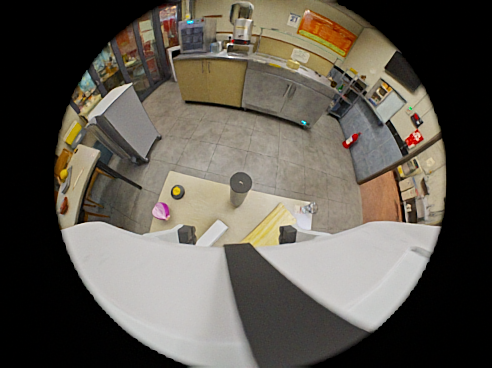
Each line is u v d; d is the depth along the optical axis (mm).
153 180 1123
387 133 1008
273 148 1544
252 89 1308
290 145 1621
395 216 1599
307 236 72
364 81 1277
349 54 1419
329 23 886
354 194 1525
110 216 820
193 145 1373
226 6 912
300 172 1474
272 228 448
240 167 1360
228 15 1191
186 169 1244
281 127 1738
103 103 420
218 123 1569
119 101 509
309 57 1043
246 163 1392
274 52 1111
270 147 1542
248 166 1382
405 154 713
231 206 463
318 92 1138
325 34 1238
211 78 1217
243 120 1663
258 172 1373
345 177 1613
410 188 1540
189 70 1080
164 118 1481
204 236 332
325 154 1703
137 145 935
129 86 526
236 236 423
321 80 1030
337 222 1294
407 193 1606
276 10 973
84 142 573
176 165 1240
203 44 837
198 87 1350
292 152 1577
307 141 1728
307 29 1291
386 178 2004
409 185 1562
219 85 1320
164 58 1451
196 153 1338
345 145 1878
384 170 1093
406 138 658
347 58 1550
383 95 1883
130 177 1065
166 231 65
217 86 1336
